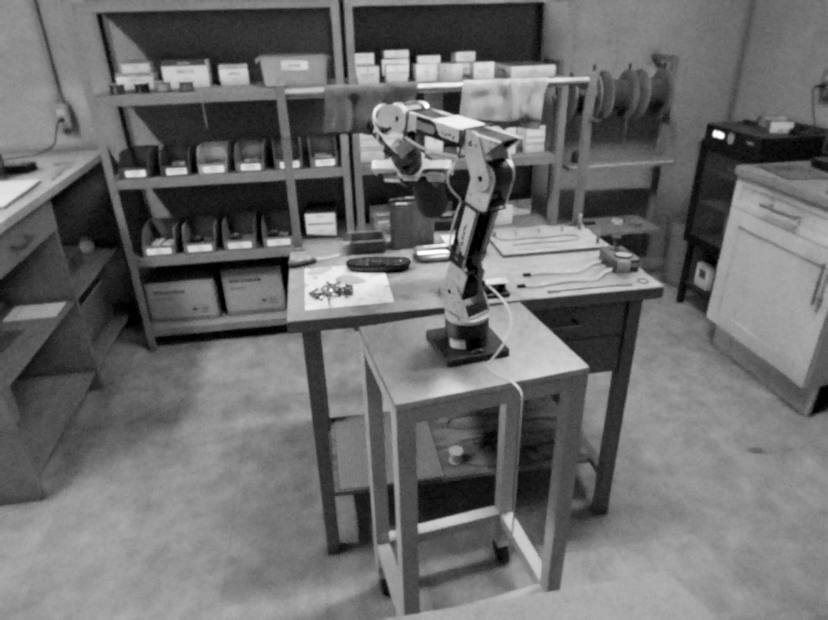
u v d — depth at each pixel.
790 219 2.369
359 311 1.502
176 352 3.050
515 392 1.187
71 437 2.447
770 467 2.197
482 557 1.865
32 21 2.728
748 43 3.285
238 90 2.630
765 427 2.405
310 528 1.985
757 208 2.532
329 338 3.146
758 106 3.255
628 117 3.121
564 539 1.429
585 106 1.876
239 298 3.114
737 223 2.662
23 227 2.130
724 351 2.930
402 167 1.301
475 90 1.785
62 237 3.132
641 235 3.741
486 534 1.946
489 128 1.092
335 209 3.139
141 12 2.782
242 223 3.122
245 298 3.120
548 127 3.339
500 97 1.808
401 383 1.174
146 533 1.982
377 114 1.250
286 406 2.607
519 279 1.658
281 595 1.759
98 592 1.782
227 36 2.883
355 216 3.382
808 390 2.433
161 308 3.064
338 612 1.704
